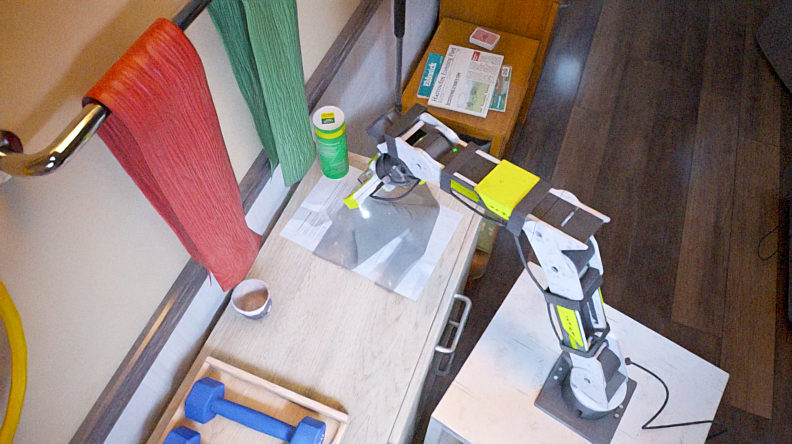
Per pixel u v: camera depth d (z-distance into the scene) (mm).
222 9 797
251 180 1080
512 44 1965
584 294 787
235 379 1045
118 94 589
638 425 997
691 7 2883
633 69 2635
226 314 1127
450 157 820
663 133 2422
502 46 1983
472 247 1309
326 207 1265
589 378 897
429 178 841
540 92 2555
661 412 1009
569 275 750
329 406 1030
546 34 1970
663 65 2650
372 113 1763
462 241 1217
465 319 1200
